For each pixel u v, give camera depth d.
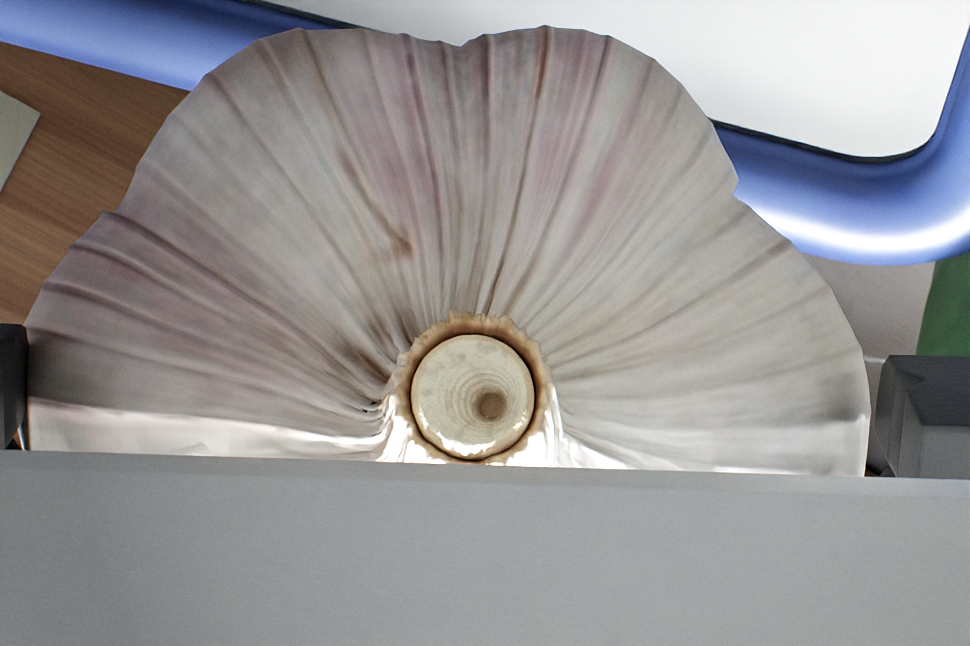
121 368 0.173
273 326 0.170
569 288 0.171
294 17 0.311
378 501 0.125
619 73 0.183
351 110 0.176
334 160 0.173
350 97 0.177
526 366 0.152
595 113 0.179
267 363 0.169
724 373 0.177
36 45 0.316
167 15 0.311
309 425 0.167
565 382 0.166
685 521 0.126
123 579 0.116
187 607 0.113
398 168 0.173
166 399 0.171
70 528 0.120
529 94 0.179
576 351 0.169
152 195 0.179
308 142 0.174
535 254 0.171
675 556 0.122
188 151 0.179
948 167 0.304
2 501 0.122
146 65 0.314
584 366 0.169
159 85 0.405
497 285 0.169
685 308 0.177
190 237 0.175
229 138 0.177
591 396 0.169
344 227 0.171
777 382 0.180
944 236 0.310
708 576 0.120
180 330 0.172
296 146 0.175
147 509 0.123
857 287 0.416
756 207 0.313
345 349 0.167
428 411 0.151
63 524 0.120
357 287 0.169
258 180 0.174
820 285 0.189
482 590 0.117
